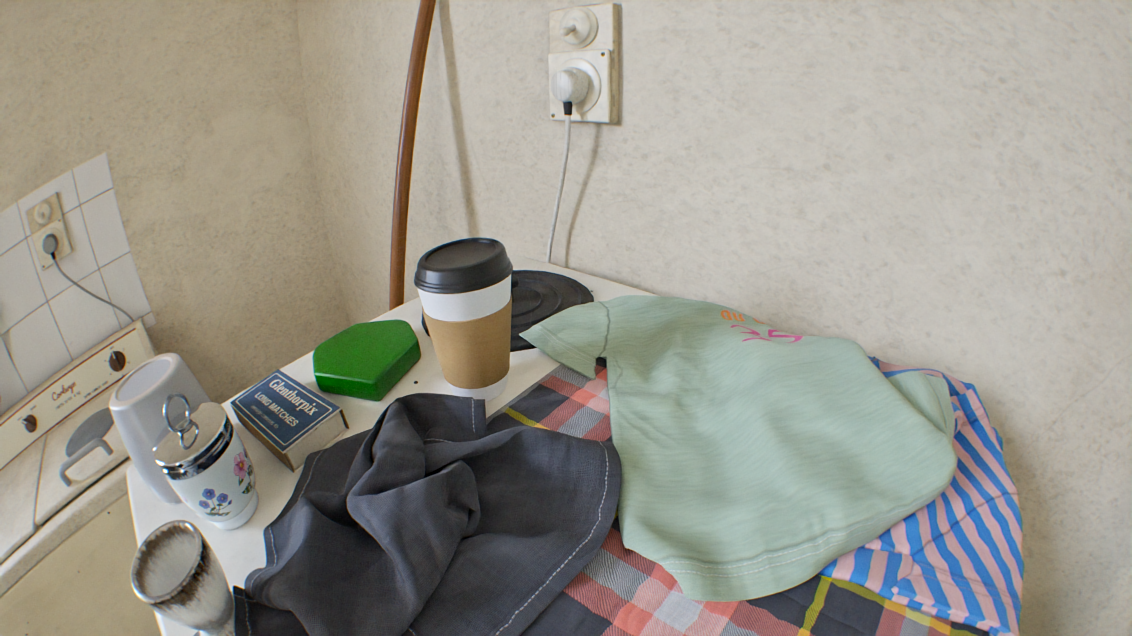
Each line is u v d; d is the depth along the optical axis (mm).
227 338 922
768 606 195
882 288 354
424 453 247
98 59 378
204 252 798
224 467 209
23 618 261
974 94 209
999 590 159
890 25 226
